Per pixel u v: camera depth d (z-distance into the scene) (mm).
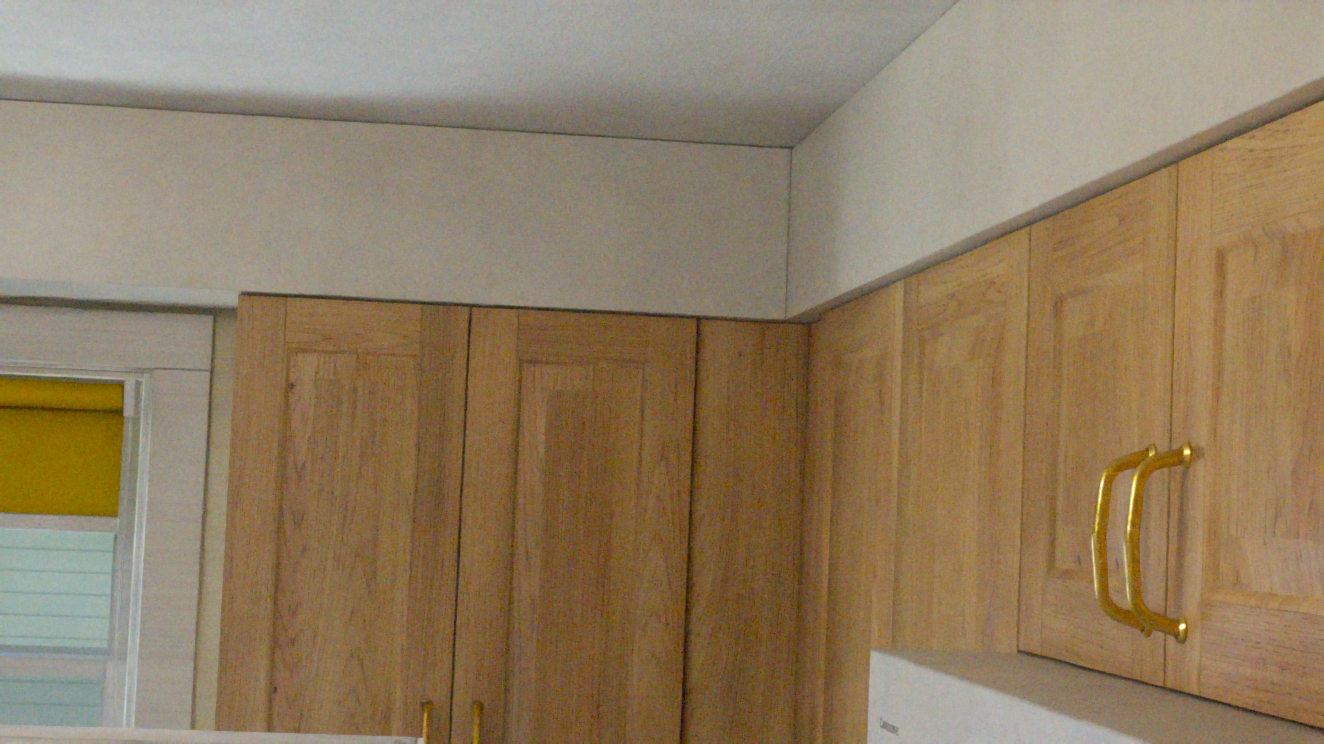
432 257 3090
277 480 3068
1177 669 1558
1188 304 1573
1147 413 1649
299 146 3077
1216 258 1530
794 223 3114
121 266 3037
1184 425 1569
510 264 3103
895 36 2399
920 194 2337
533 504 3113
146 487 3359
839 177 2795
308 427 3080
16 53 2707
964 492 2183
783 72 2624
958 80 2195
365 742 1750
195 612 3339
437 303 3123
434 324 3108
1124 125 1667
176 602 3337
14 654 3404
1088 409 1797
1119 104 1681
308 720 3053
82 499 3339
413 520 3087
